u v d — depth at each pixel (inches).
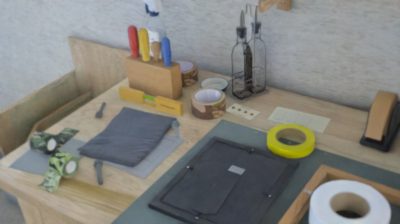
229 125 52.46
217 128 52.10
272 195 41.84
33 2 79.10
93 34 74.50
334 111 53.89
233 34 59.51
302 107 54.96
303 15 52.93
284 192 42.93
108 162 48.06
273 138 48.36
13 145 73.20
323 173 43.52
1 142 71.19
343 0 49.57
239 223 39.29
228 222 39.45
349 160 46.23
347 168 45.24
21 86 94.37
